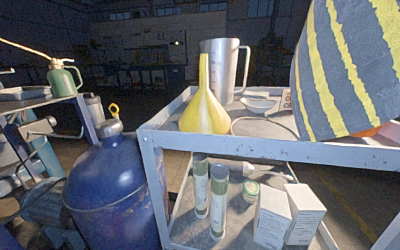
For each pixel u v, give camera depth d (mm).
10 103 496
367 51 156
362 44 158
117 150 510
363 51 158
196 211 482
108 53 5283
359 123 172
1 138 962
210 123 284
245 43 7799
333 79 185
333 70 183
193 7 7633
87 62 9047
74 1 7731
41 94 595
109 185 435
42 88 589
